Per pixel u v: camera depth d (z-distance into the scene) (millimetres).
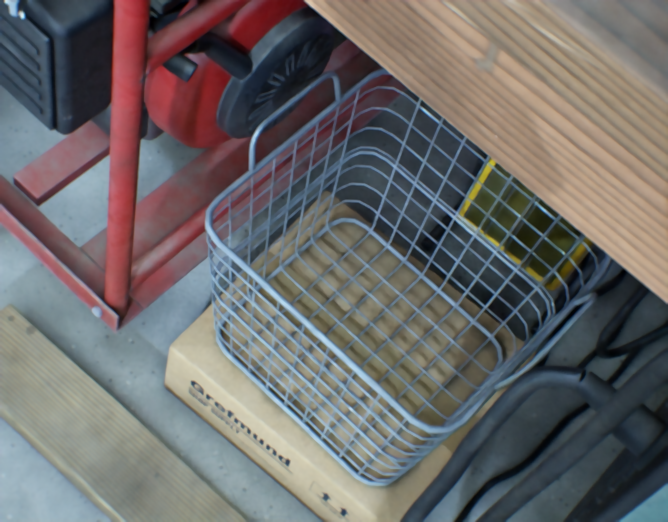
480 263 1530
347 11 590
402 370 1317
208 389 1294
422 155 1594
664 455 872
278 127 1448
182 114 1215
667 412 1075
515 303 1510
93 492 1272
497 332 1360
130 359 1389
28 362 1327
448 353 1337
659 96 456
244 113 1229
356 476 1245
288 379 1290
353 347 1320
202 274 1456
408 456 1272
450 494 1377
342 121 1468
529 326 1498
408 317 1350
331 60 1510
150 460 1298
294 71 1247
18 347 1333
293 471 1293
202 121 1238
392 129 1606
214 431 1365
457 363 1333
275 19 1196
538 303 1516
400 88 1507
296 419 1263
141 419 1357
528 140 556
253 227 1499
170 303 1431
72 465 1281
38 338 1342
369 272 1369
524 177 574
